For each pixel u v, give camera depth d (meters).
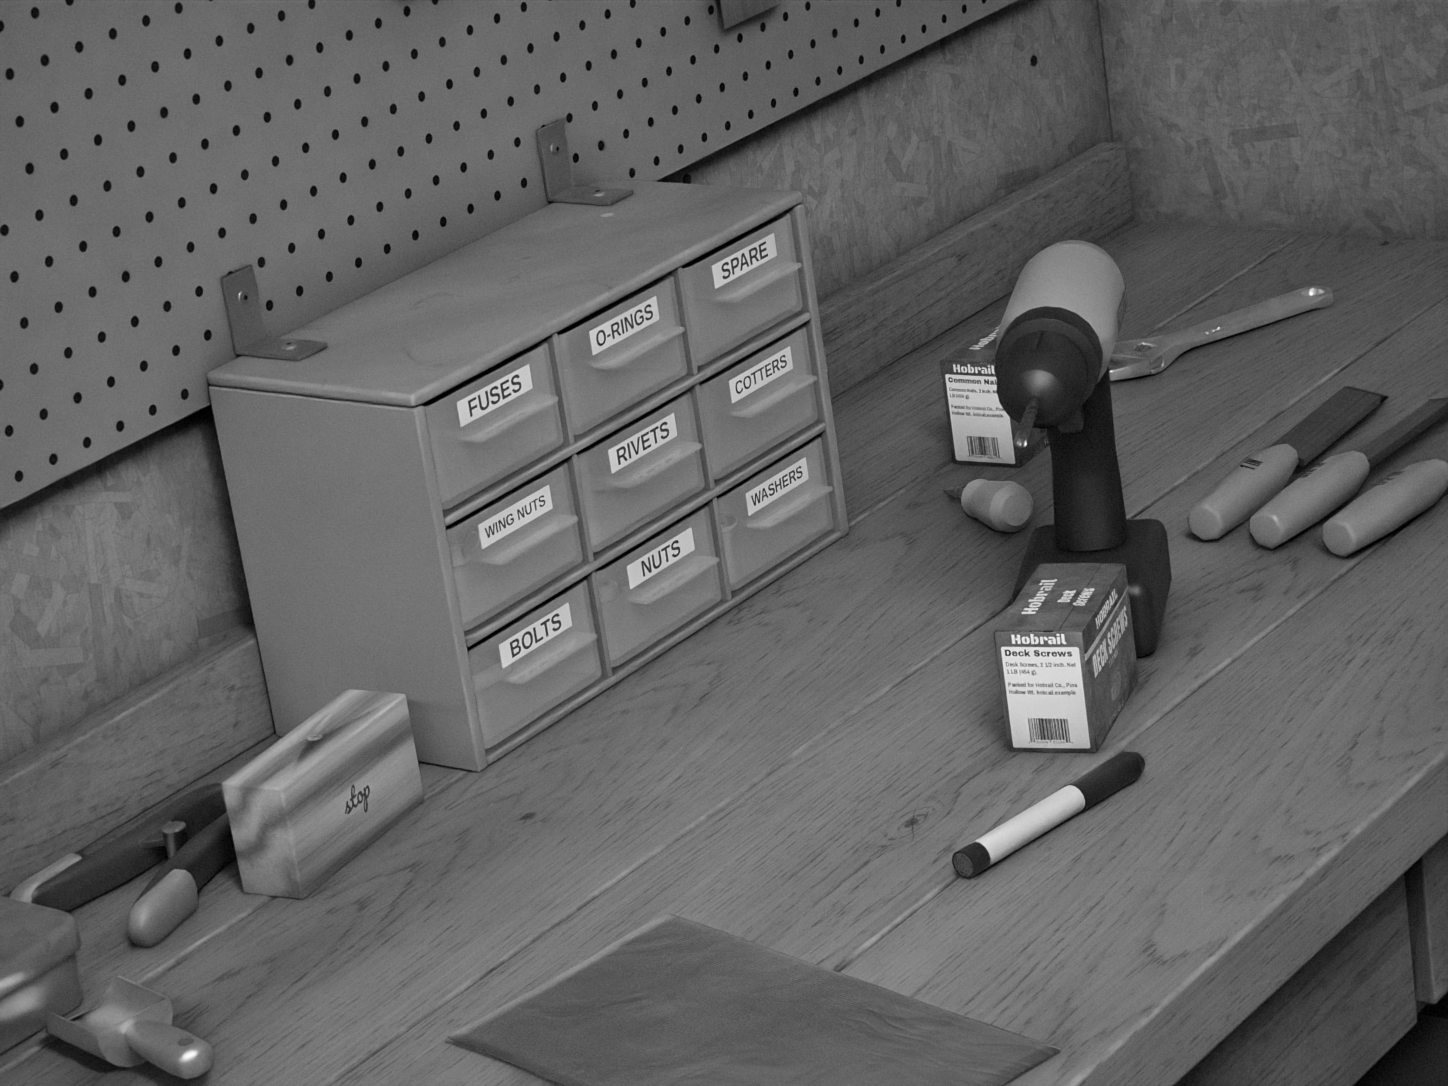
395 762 2.129
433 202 2.334
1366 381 2.574
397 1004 1.937
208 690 2.225
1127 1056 1.810
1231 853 1.966
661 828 2.084
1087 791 2.026
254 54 2.201
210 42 2.172
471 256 2.330
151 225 2.151
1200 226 2.933
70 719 2.175
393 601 2.170
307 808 2.060
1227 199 2.941
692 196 2.385
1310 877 1.935
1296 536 2.342
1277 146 2.899
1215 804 2.020
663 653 2.307
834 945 1.932
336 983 1.967
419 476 2.123
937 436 2.587
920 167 2.780
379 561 2.165
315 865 2.069
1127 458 2.502
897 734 2.155
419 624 2.165
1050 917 1.928
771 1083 1.806
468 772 2.190
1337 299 2.735
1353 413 2.478
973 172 2.835
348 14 2.258
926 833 2.034
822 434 2.417
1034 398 2.074
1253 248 2.867
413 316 2.235
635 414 2.259
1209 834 1.989
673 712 2.224
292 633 2.228
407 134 2.309
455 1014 1.918
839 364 2.684
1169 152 2.955
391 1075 1.869
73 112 2.096
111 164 2.122
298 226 2.244
